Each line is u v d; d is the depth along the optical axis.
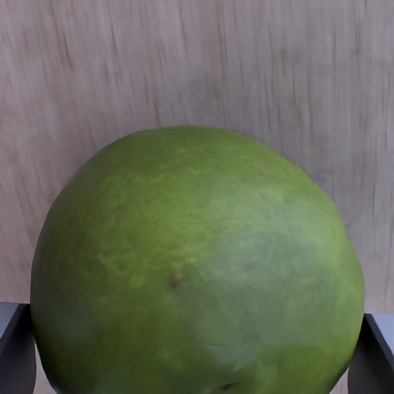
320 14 0.136
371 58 0.139
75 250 0.104
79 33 0.149
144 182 0.106
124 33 0.147
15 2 0.148
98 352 0.098
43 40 0.152
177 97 0.153
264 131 0.152
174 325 0.095
